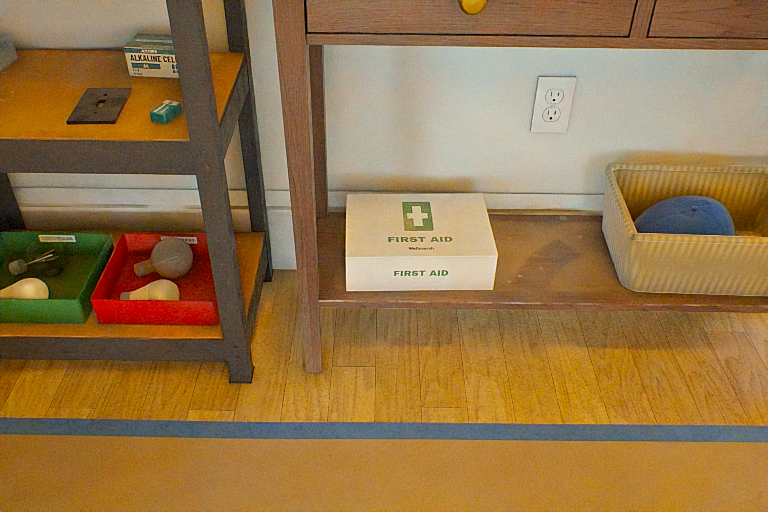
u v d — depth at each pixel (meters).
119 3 1.267
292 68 0.991
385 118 1.399
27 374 1.359
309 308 1.266
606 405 1.313
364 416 1.288
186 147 1.046
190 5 0.919
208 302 1.271
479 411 1.299
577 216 1.473
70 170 1.071
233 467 1.201
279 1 0.934
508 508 1.145
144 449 1.227
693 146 1.432
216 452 1.224
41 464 1.202
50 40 1.309
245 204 1.511
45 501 1.147
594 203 1.505
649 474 1.198
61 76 1.206
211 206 1.106
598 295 1.281
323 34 0.963
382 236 1.278
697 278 1.254
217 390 1.332
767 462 1.219
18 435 1.248
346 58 1.326
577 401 1.320
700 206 1.294
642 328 1.473
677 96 1.367
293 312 1.501
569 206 1.509
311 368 1.360
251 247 1.493
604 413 1.299
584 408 1.307
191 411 1.293
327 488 1.171
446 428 1.268
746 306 1.265
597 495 1.166
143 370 1.369
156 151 1.051
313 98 1.296
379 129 1.414
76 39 1.307
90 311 1.326
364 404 1.310
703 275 1.248
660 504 1.154
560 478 1.190
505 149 1.439
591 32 0.959
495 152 1.443
